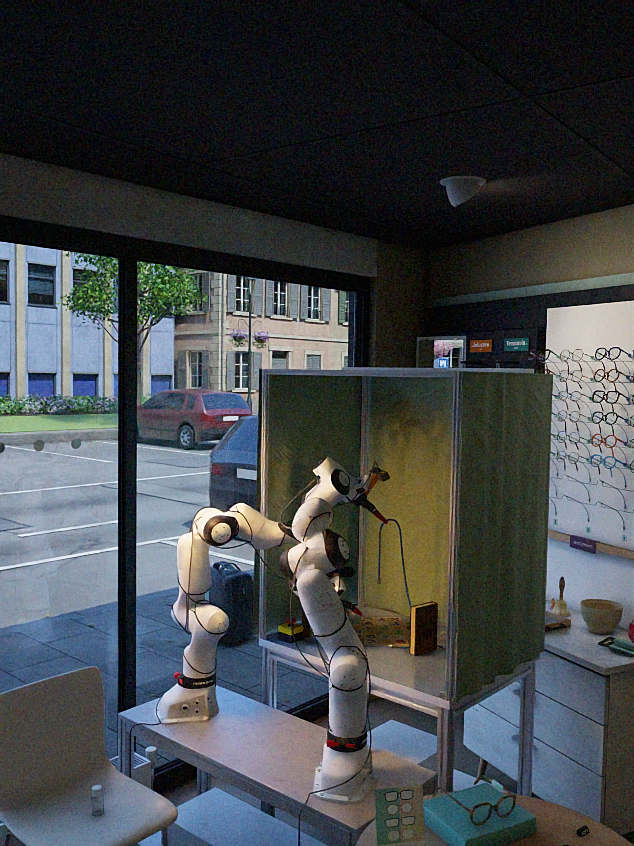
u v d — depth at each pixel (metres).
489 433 2.506
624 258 3.268
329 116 2.215
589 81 1.922
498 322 3.862
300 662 2.886
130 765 2.649
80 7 1.579
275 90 2.020
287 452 3.090
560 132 2.322
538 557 2.814
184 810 2.751
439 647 2.919
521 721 2.912
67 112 2.221
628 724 2.804
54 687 2.553
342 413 3.331
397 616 3.299
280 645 2.925
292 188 3.077
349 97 2.062
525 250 3.795
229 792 3.347
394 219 3.646
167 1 1.547
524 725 2.915
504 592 2.648
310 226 3.771
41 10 1.595
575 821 1.813
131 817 2.345
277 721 2.694
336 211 3.492
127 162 2.739
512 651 2.677
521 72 1.873
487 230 3.876
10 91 2.062
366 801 2.197
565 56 1.776
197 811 2.746
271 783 2.285
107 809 2.390
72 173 2.827
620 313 3.164
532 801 1.895
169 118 2.258
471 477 2.436
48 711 2.526
